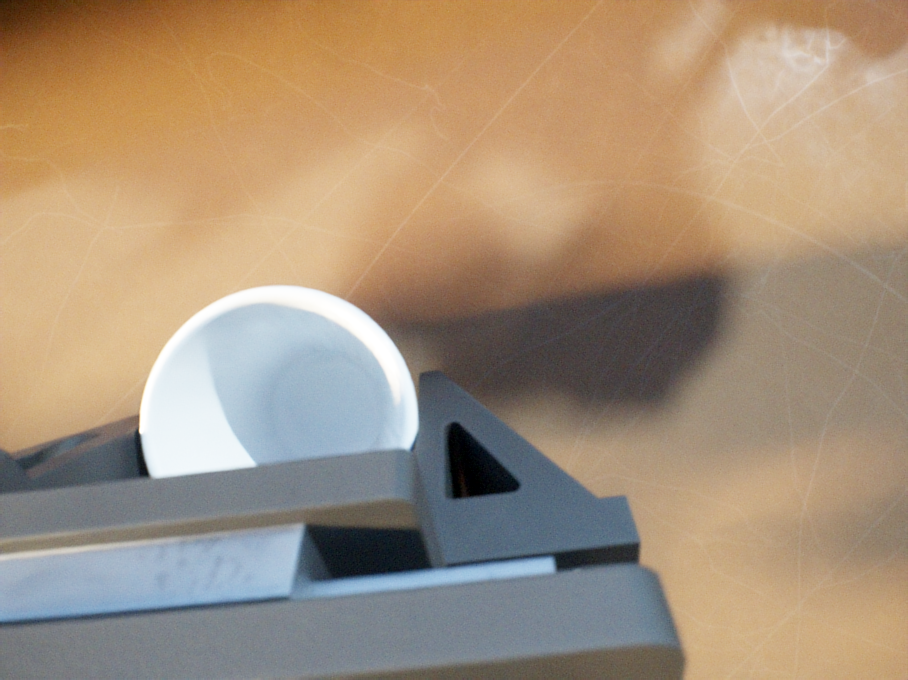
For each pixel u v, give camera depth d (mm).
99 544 62
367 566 66
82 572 60
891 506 167
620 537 79
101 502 64
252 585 56
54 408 158
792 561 165
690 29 173
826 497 166
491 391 164
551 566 59
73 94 163
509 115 169
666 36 172
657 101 171
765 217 170
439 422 104
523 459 94
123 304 161
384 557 65
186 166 164
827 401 168
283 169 165
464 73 169
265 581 56
